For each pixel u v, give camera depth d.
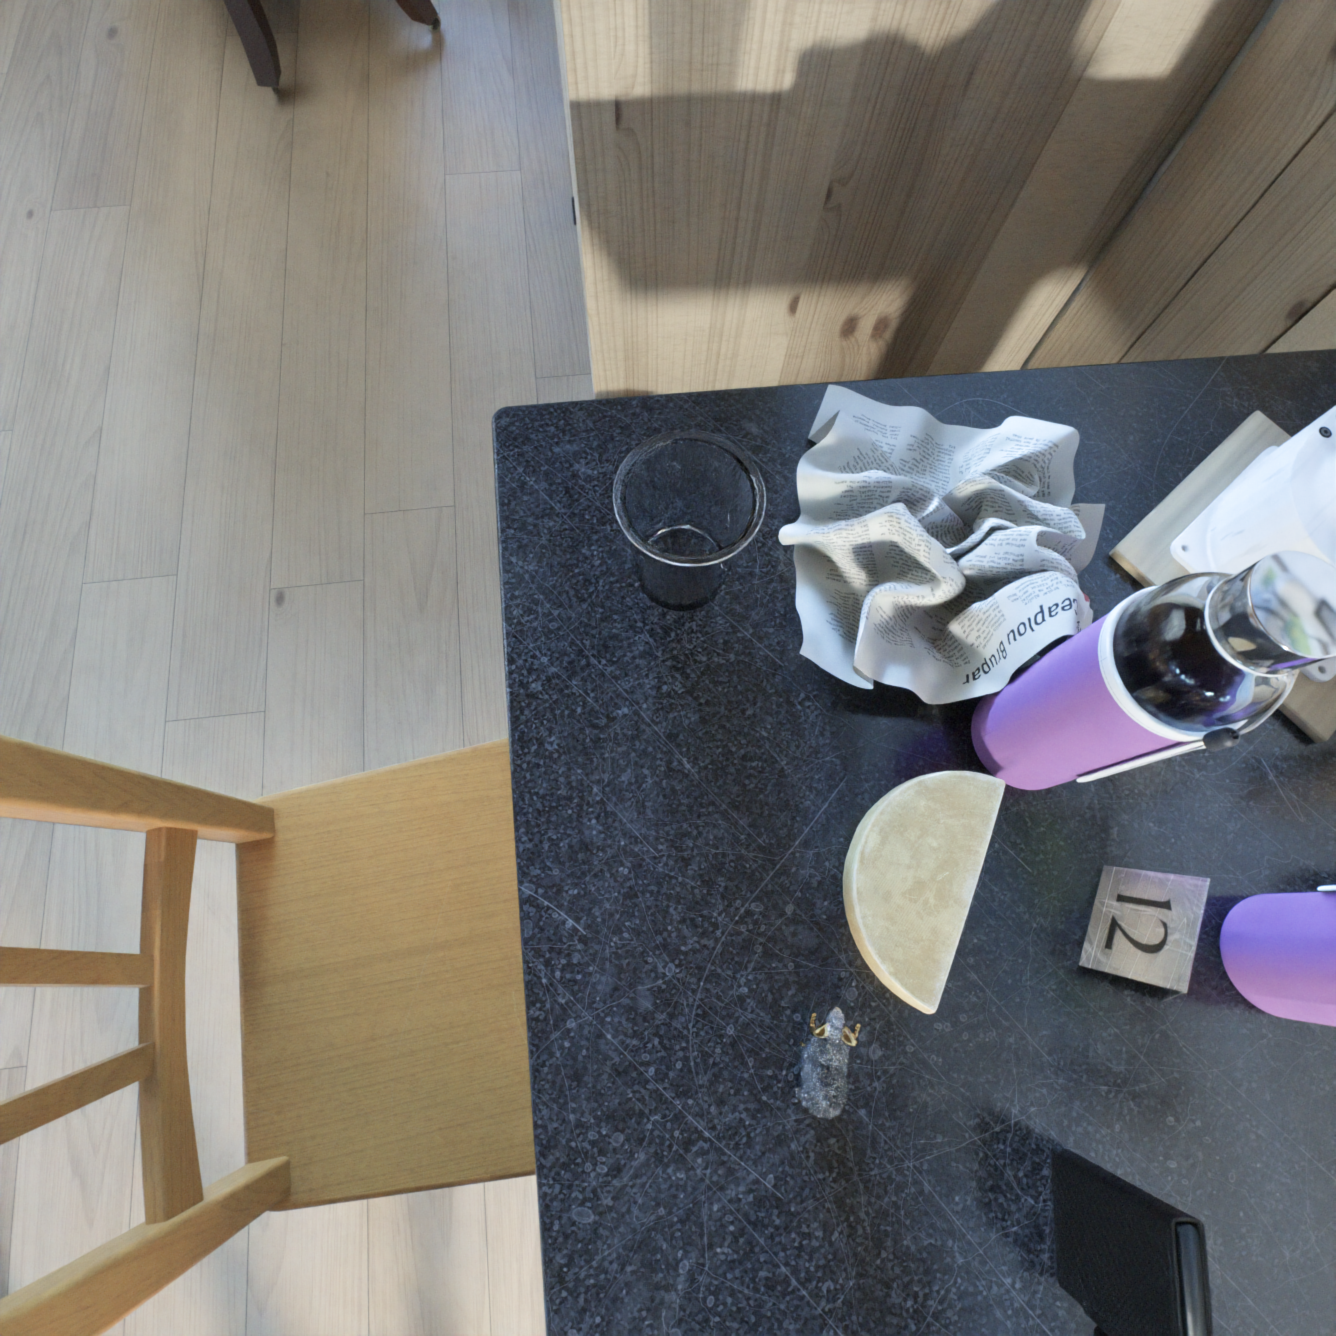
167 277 1.475
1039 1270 0.394
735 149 0.784
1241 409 0.562
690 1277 0.387
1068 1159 0.396
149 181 1.546
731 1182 0.401
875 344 1.099
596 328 1.006
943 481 0.532
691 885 0.446
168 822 0.600
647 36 0.671
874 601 0.456
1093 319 0.988
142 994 0.568
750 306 1.000
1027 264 0.982
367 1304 0.995
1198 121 0.806
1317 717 0.481
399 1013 0.687
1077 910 0.449
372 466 1.366
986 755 0.457
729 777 0.465
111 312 1.446
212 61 1.654
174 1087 0.559
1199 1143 0.414
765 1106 0.412
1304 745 0.485
